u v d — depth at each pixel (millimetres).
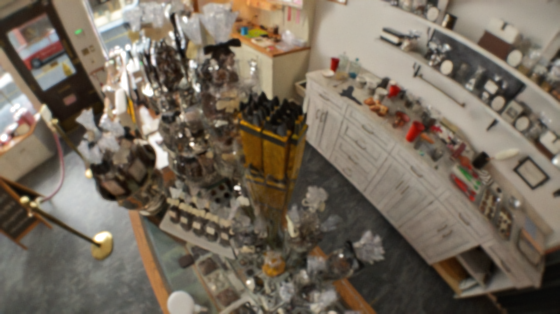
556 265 641
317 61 2247
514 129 743
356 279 1518
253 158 424
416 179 1310
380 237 1747
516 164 899
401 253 1636
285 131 320
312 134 2216
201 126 651
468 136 1191
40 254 1348
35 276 1188
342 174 2190
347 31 1687
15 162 1743
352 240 1739
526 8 479
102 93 2569
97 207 1810
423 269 1519
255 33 2443
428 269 1513
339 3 1543
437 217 1250
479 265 1039
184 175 748
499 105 797
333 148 2024
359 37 1621
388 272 1536
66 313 1072
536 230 791
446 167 1143
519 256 708
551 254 669
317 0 1727
